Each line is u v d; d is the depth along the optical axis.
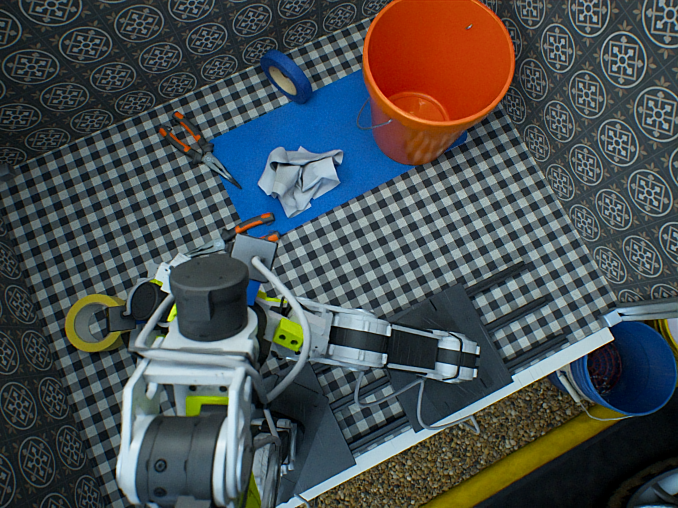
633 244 0.858
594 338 0.964
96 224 0.993
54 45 0.777
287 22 0.988
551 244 0.999
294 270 0.980
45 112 0.910
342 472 0.906
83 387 0.928
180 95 1.051
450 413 0.903
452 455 1.776
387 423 0.916
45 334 0.947
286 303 0.620
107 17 0.774
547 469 1.761
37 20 0.721
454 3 0.812
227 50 0.983
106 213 0.998
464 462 1.770
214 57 0.985
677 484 1.635
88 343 0.896
